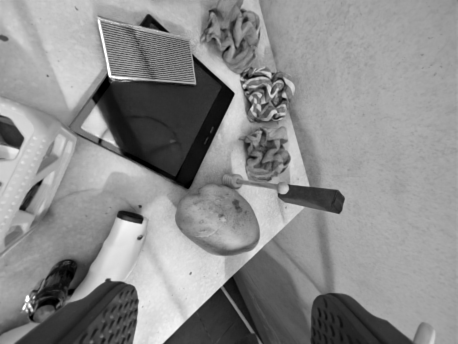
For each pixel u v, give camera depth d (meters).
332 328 0.065
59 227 0.178
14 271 0.164
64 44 0.177
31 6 0.166
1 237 0.100
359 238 0.364
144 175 0.217
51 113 0.173
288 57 0.316
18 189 0.101
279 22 0.303
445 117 0.213
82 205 0.187
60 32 0.176
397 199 0.284
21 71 0.163
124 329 0.069
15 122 0.100
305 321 0.707
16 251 0.164
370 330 0.054
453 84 0.199
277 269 0.698
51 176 0.148
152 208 0.222
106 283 0.069
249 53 0.273
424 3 0.191
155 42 0.207
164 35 0.212
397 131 0.248
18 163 0.100
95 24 0.189
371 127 0.268
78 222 0.185
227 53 0.255
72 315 0.053
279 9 0.295
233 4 0.237
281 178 0.340
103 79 0.188
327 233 0.423
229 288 1.260
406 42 0.210
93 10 0.188
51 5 0.173
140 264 0.216
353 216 0.353
